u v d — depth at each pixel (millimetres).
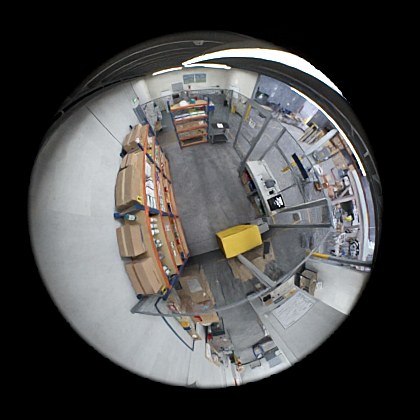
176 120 2048
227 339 1185
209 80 2571
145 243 1005
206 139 3348
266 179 2006
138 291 679
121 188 938
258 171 2147
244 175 2653
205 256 2248
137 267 745
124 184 948
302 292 1111
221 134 3393
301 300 906
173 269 1350
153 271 876
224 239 1702
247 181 2612
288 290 1525
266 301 1491
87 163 475
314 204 1016
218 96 3727
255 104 1248
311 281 1488
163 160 2653
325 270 1193
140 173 1192
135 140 1109
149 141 1813
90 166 529
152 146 1843
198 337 882
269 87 2485
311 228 1090
